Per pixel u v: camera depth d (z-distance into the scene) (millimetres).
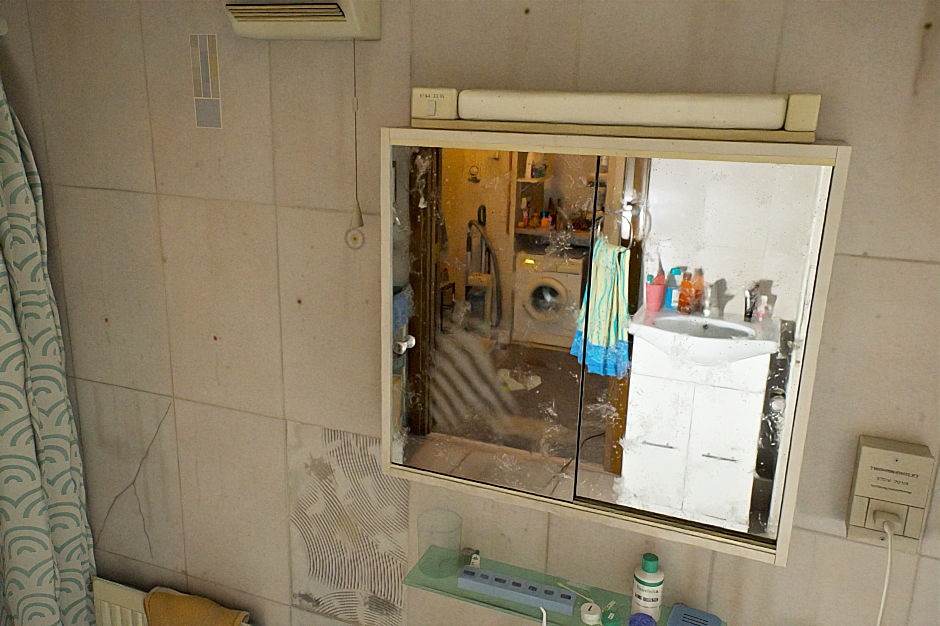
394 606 1524
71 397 1719
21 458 1574
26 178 1522
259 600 1649
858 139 1020
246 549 1628
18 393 1539
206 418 1582
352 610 1568
